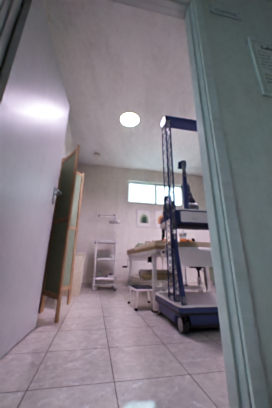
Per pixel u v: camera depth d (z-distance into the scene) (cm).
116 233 402.9
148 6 123.4
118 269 381.0
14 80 92.9
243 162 85.0
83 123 309.7
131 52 203.8
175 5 121.8
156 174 467.1
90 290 323.4
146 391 72.5
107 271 376.0
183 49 200.3
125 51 202.9
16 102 95.9
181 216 168.2
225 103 94.9
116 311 188.8
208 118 89.8
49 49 137.0
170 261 166.0
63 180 213.2
